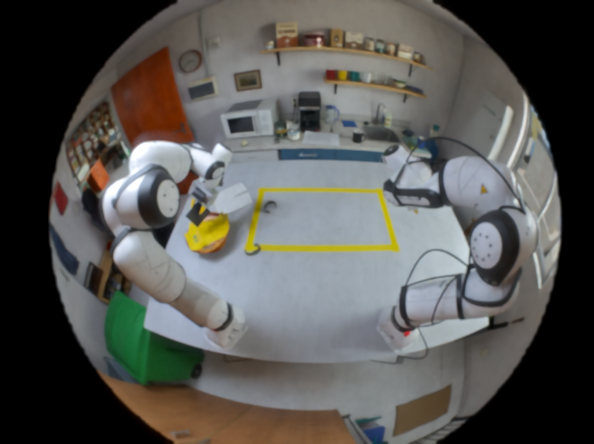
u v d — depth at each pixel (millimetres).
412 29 843
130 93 1103
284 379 1174
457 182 295
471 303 248
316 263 902
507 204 192
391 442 637
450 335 623
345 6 792
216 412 657
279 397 1072
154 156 295
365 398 1032
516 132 626
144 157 280
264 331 710
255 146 1467
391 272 855
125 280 1549
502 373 377
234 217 1085
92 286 1010
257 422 652
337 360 630
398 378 1104
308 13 890
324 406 1017
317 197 1164
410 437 612
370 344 660
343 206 1116
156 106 1361
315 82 1462
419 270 849
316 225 1037
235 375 1171
